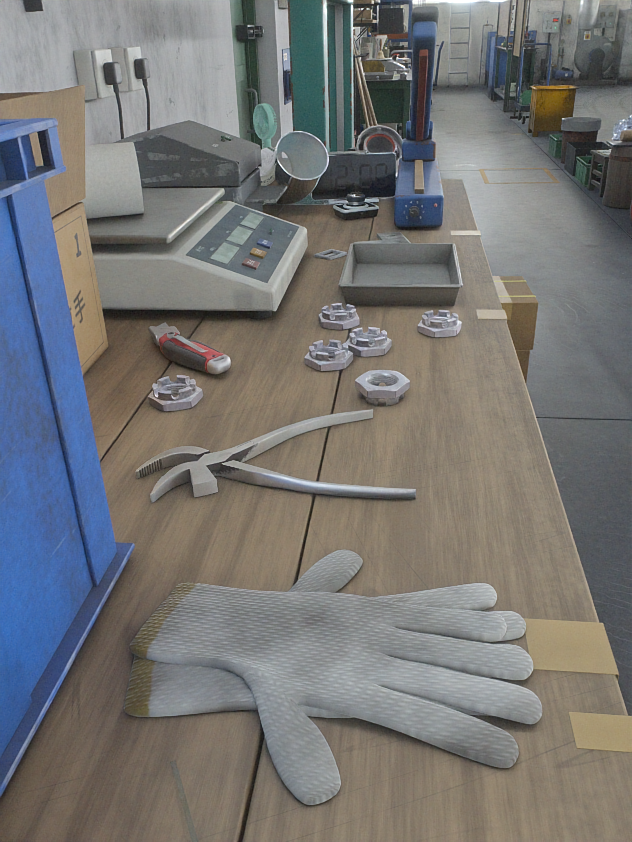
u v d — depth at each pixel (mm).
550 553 499
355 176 1498
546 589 468
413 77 1304
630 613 1647
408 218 1282
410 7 9568
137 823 337
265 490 578
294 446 638
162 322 921
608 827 329
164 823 337
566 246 4329
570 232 4611
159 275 897
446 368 772
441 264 1102
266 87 3565
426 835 328
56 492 411
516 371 760
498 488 571
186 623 434
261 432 662
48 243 388
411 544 512
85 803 347
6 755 357
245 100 3483
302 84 1705
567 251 4235
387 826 332
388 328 879
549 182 6048
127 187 933
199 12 2216
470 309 929
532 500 555
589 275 3826
